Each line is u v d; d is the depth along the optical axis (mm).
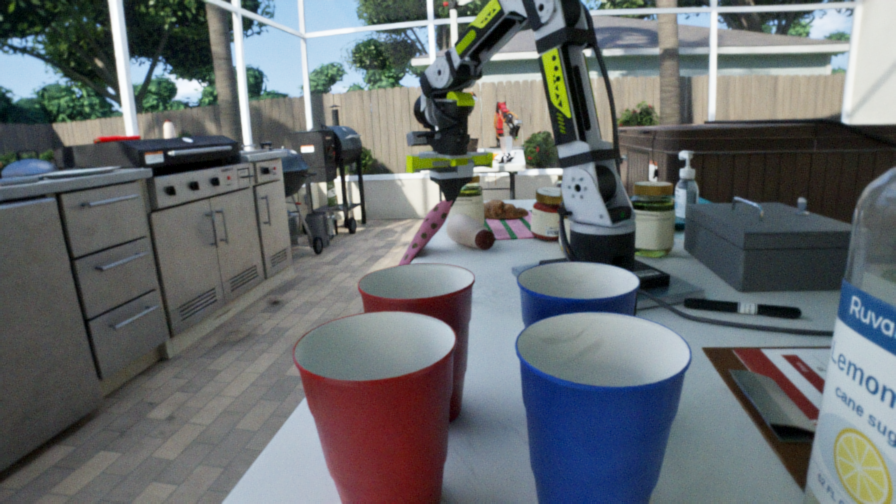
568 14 651
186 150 2250
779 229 619
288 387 1880
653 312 588
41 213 1453
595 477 227
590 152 639
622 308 328
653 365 272
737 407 374
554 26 646
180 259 2217
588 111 689
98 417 1654
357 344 311
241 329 2486
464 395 429
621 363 290
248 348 2251
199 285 2359
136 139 2228
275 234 3173
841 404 212
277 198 3206
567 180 673
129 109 2767
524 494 301
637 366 282
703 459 317
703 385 412
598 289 398
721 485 291
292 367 2051
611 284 388
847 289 211
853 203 2886
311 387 242
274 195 3164
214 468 1384
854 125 2717
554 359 294
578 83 700
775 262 615
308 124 5496
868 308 195
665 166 3154
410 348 313
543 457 245
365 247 4213
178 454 1448
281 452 353
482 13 739
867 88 4332
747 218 700
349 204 4902
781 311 534
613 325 289
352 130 5089
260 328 2494
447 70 829
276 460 343
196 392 1841
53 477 1335
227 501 300
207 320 2447
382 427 235
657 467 236
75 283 1671
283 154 3254
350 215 5639
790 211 738
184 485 1306
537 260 853
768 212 738
